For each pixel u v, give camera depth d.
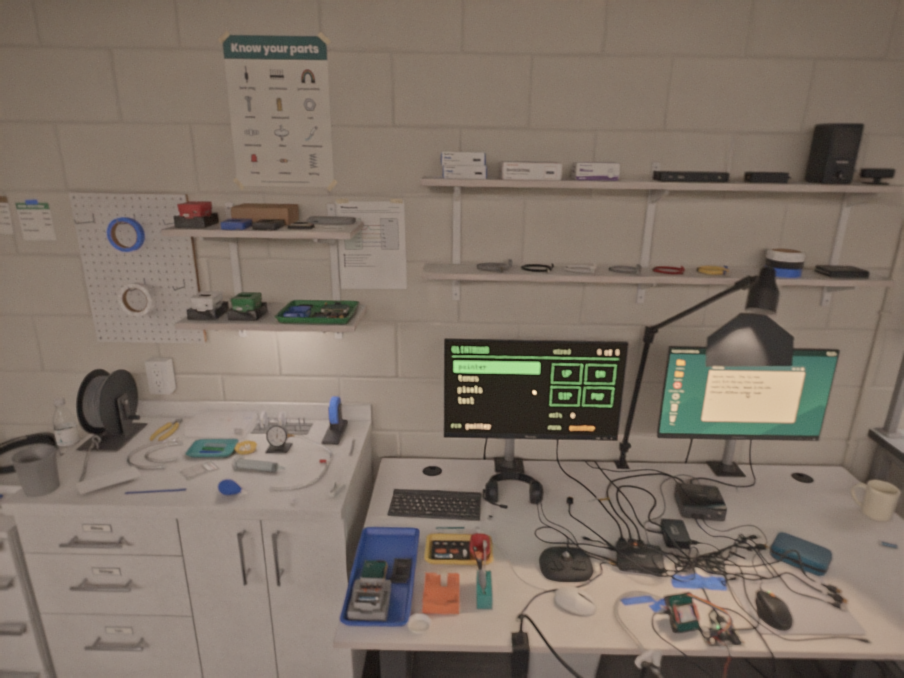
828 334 1.969
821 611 1.416
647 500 1.847
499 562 1.567
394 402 2.065
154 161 1.812
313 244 1.889
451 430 1.829
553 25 1.682
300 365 2.024
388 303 1.950
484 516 1.757
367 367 2.024
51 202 1.855
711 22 1.675
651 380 2.028
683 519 1.757
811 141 1.774
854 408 2.055
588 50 1.701
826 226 1.855
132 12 1.682
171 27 1.693
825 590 1.483
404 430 2.103
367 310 1.958
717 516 1.739
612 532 1.694
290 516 1.583
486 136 1.780
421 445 2.119
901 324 1.955
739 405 1.792
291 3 1.670
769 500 1.857
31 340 2.005
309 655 1.776
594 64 1.713
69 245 1.899
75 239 1.892
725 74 1.718
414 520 1.733
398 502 1.799
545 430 1.826
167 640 1.763
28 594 1.713
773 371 1.755
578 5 1.665
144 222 1.848
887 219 1.846
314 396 2.061
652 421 2.078
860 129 1.635
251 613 1.727
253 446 1.884
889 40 1.688
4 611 1.709
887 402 2.046
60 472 1.729
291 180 1.826
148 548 1.657
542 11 1.671
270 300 1.951
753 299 1.335
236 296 1.762
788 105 1.743
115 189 1.841
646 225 1.848
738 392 1.778
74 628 1.752
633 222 1.857
